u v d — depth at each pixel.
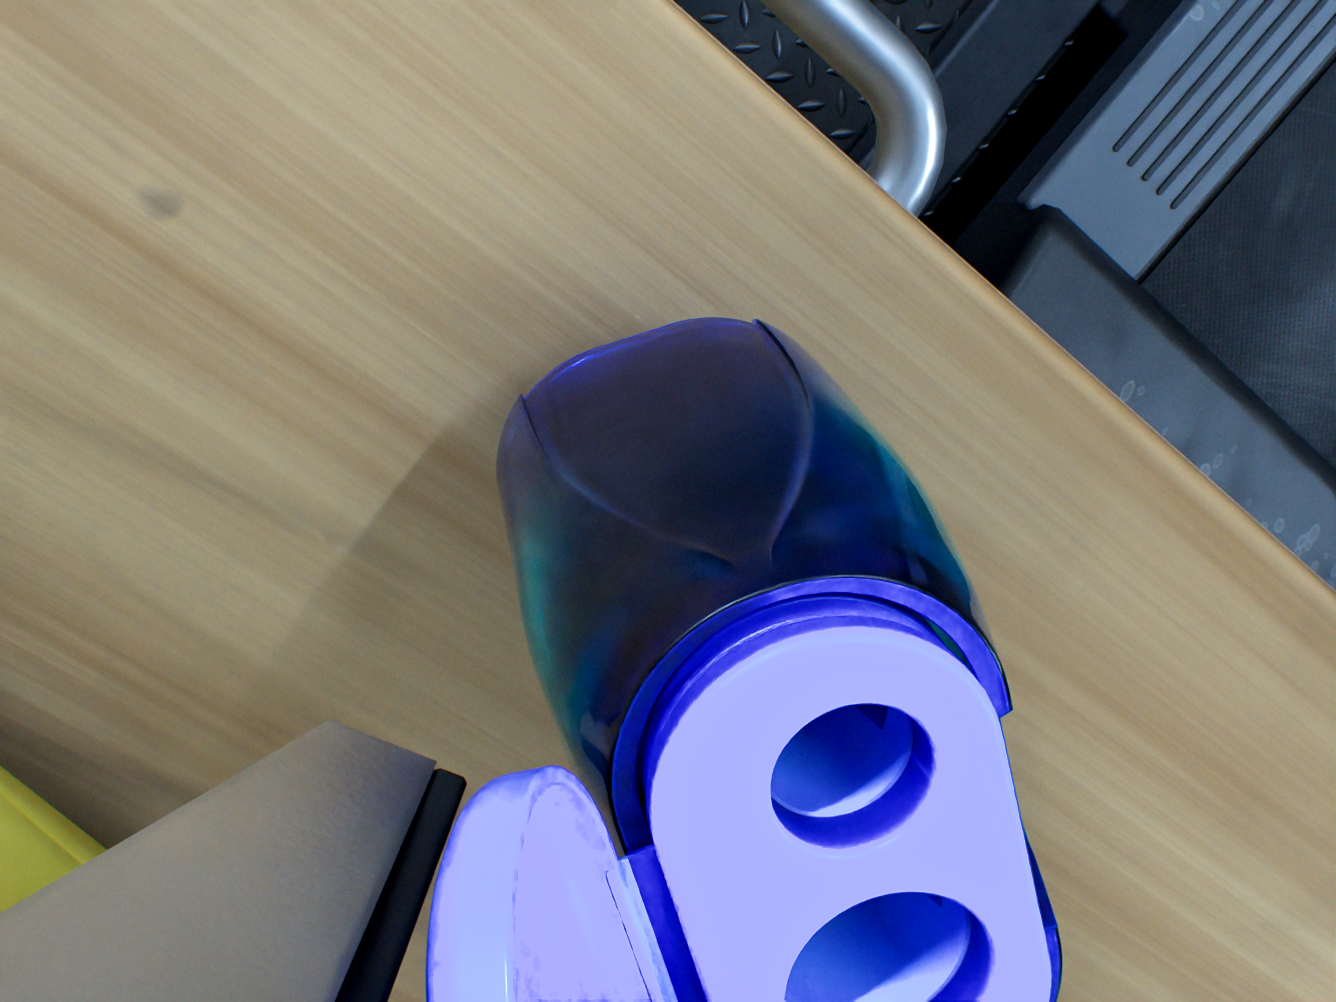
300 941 0.059
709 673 0.067
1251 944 0.139
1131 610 0.122
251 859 0.064
